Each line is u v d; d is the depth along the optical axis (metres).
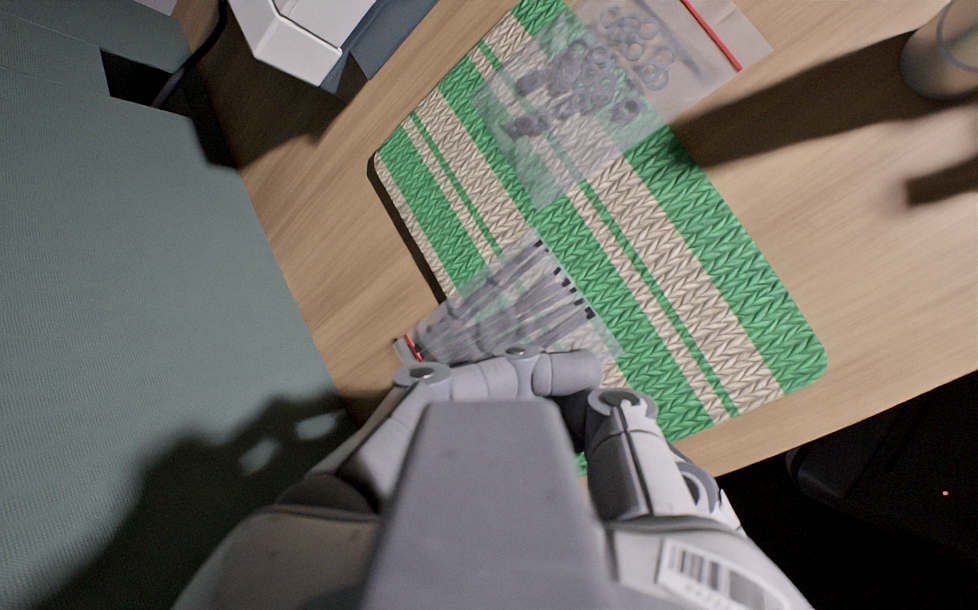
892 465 0.466
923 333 0.116
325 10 0.163
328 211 0.248
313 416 0.232
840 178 0.125
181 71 0.266
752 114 0.136
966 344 0.110
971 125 0.104
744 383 0.144
